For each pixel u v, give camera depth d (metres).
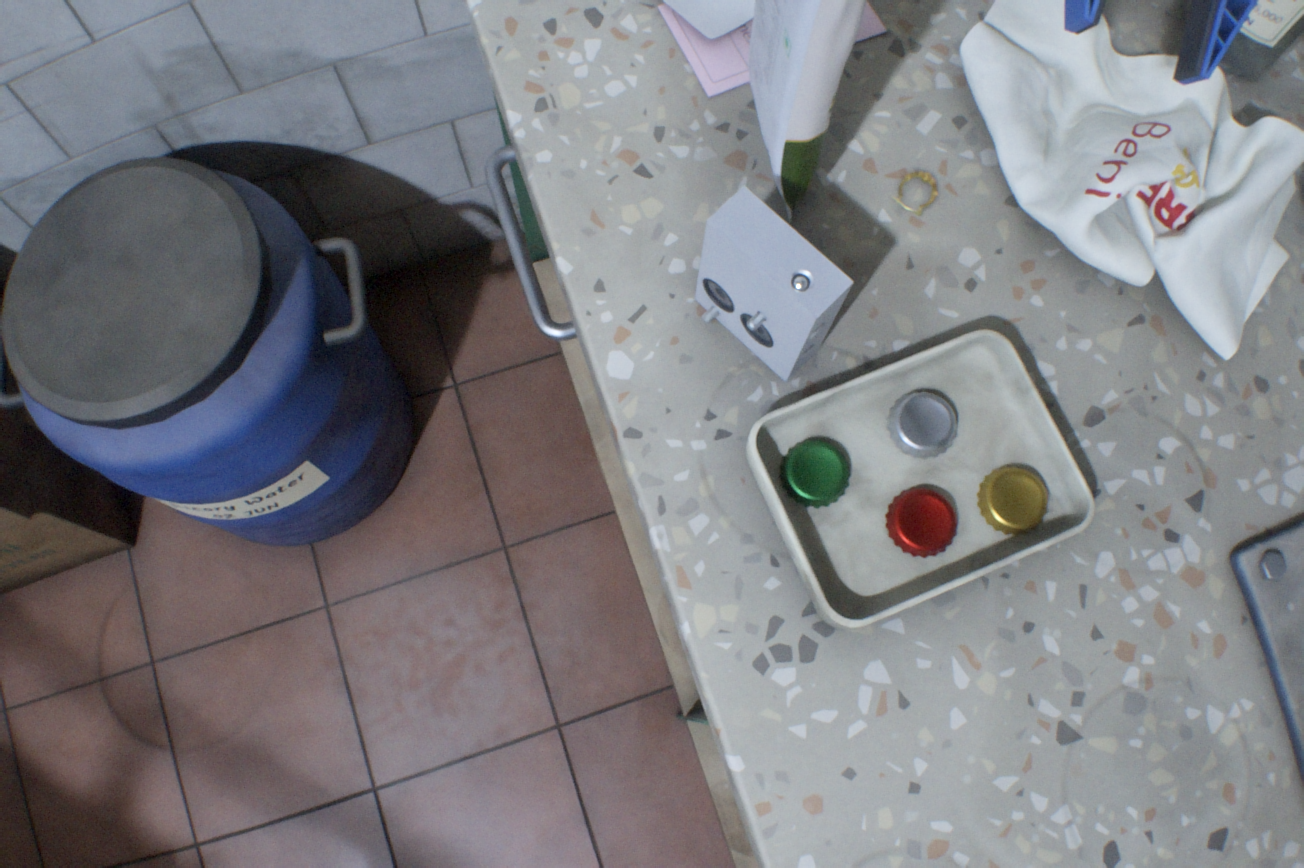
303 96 0.980
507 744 1.225
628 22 0.485
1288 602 0.403
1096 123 0.442
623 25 0.484
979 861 0.386
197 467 0.889
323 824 1.194
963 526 0.417
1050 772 0.395
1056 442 0.411
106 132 0.911
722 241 0.378
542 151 0.465
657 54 0.480
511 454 1.317
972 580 0.415
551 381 1.344
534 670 1.245
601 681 1.242
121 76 0.846
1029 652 0.408
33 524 1.073
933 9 0.490
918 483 0.422
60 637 1.247
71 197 0.859
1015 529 0.412
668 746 1.223
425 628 1.257
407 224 1.283
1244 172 0.416
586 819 1.204
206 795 1.200
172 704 1.228
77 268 0.844
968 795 0.393
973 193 0.462
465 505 1.299
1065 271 0.453
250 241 0.849
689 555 0.416
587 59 0.479
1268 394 0.439
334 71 0.961
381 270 1.371
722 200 0.460
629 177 0.462
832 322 0.407
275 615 1.259
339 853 1.186
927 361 0.428
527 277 0.533
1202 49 0.266
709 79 0.475
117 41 0.801
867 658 0.406
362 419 1.092
